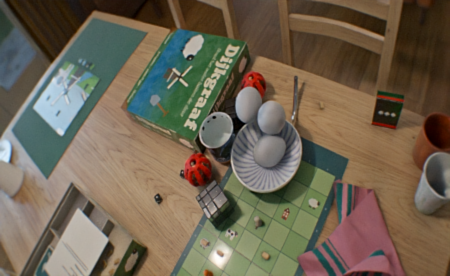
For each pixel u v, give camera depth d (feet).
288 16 3.180
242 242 2.037
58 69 3.908
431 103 4.573
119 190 2.577
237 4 7.322
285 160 2.182
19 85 7.512
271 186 2.091
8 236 2.753
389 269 1.530
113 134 2.928
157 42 3.416
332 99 2.357
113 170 2.707
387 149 2.021
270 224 2.038
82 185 2.743
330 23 2.954
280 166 2.181
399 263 1.622
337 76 5.423
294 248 1.911
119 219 2.434
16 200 2.964
